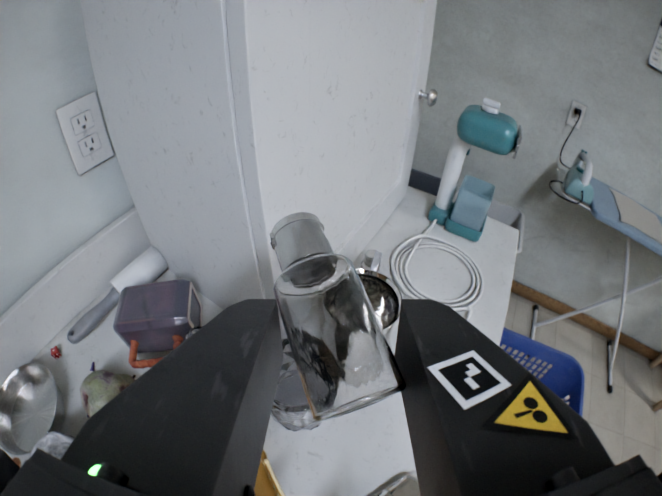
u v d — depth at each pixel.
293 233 0.108
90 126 0.345
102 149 0.381
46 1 0.190
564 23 0.728
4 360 0.291
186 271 0.451
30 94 0.240
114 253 0.463
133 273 0.439
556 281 1.435
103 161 0.392
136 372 0.366
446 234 0.598
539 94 0.985
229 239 0.307
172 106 0.228
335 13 0.221
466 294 0.479
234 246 0.309
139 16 0.179
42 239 0.339
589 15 0.639
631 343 1.247
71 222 0.380
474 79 1.120
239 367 0.067
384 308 0.380
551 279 1.449
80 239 0.406
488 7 0.873
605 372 1.192
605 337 1.360
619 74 0.700
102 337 0.400
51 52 0.237
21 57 0.203
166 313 0.357
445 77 1.189
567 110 0.945
